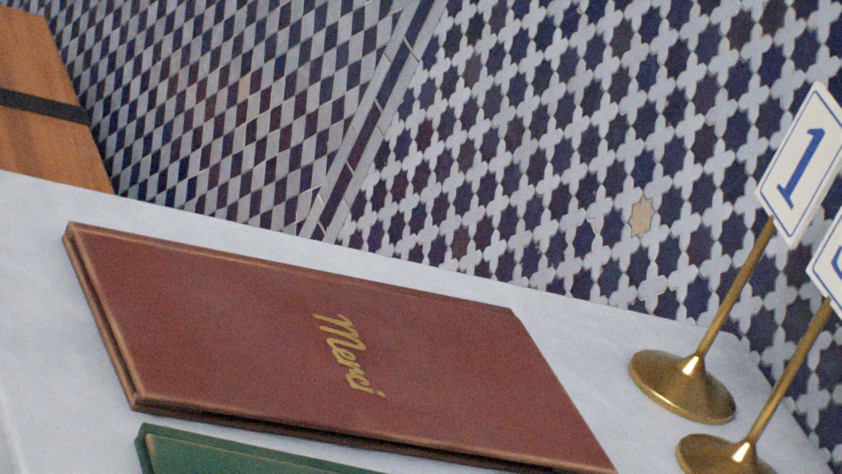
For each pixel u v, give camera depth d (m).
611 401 1.157
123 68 2.152
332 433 1.016
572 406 1.110
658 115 1.391
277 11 1.886
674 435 1.154
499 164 1.538
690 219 1.342
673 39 1.393
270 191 1.831
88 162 2.011
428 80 1.645
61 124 2.050
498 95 1.557
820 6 1.277
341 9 1.786
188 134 1.992
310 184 1.773
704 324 1.311
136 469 0.940
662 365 1.191
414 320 1.118
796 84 1.282
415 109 1.653
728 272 1.301
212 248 1.123
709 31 1.363
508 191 1.522
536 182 1.494
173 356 1.001
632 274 1.382
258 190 1.850
